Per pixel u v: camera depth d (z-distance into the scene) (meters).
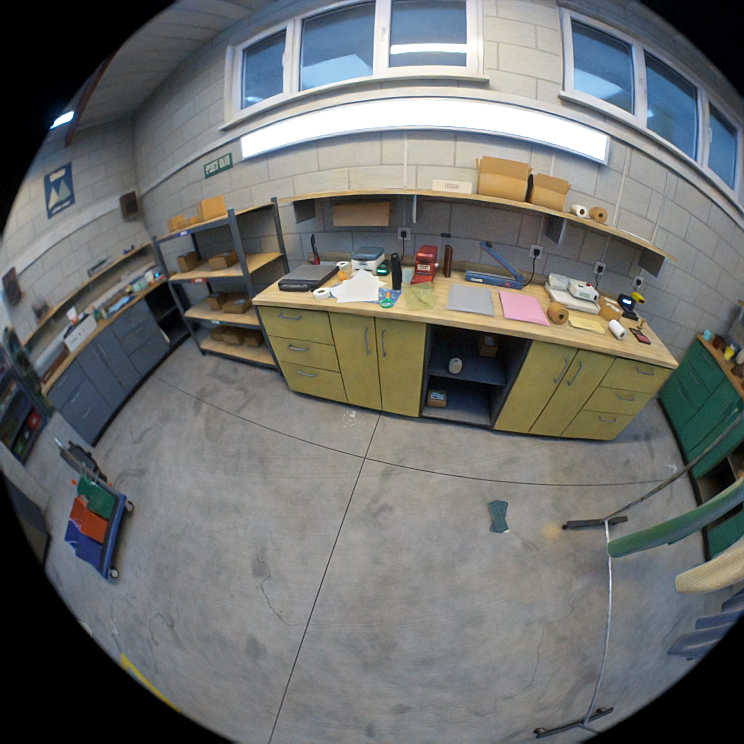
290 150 1.192
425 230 1.453
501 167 0.922
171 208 1.534
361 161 1.218
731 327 0.988
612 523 0.938
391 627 0.714
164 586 0.536
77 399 0.855
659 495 1.038
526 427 1.479
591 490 1.218
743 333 0.817
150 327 1.806
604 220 0.967
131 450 1.182
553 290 1.326
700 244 0.824
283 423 1.646
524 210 1.222
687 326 1.241
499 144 1.002
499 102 0.821
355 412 1.762
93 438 1.006
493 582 0.885
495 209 1.266
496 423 1.509
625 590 0.623
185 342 2.392
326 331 1.304
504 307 1.168
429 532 1.129
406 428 1.669
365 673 0.488
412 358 1.297
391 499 1.279
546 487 1.289
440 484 1.355
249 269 1.452
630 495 1.117
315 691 0.345
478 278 1.394
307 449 1.502
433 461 1.476
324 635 0.641
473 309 1.134
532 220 1.246
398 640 0.657
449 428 1.671
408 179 1.257
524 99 0.756
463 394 1.775
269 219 1.565
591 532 0.999
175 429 1.458
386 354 1.318
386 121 0.991
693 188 0.622
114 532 0.540
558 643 0.513
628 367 1.001
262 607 0.691
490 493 1.296
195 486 1.149
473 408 1.675
